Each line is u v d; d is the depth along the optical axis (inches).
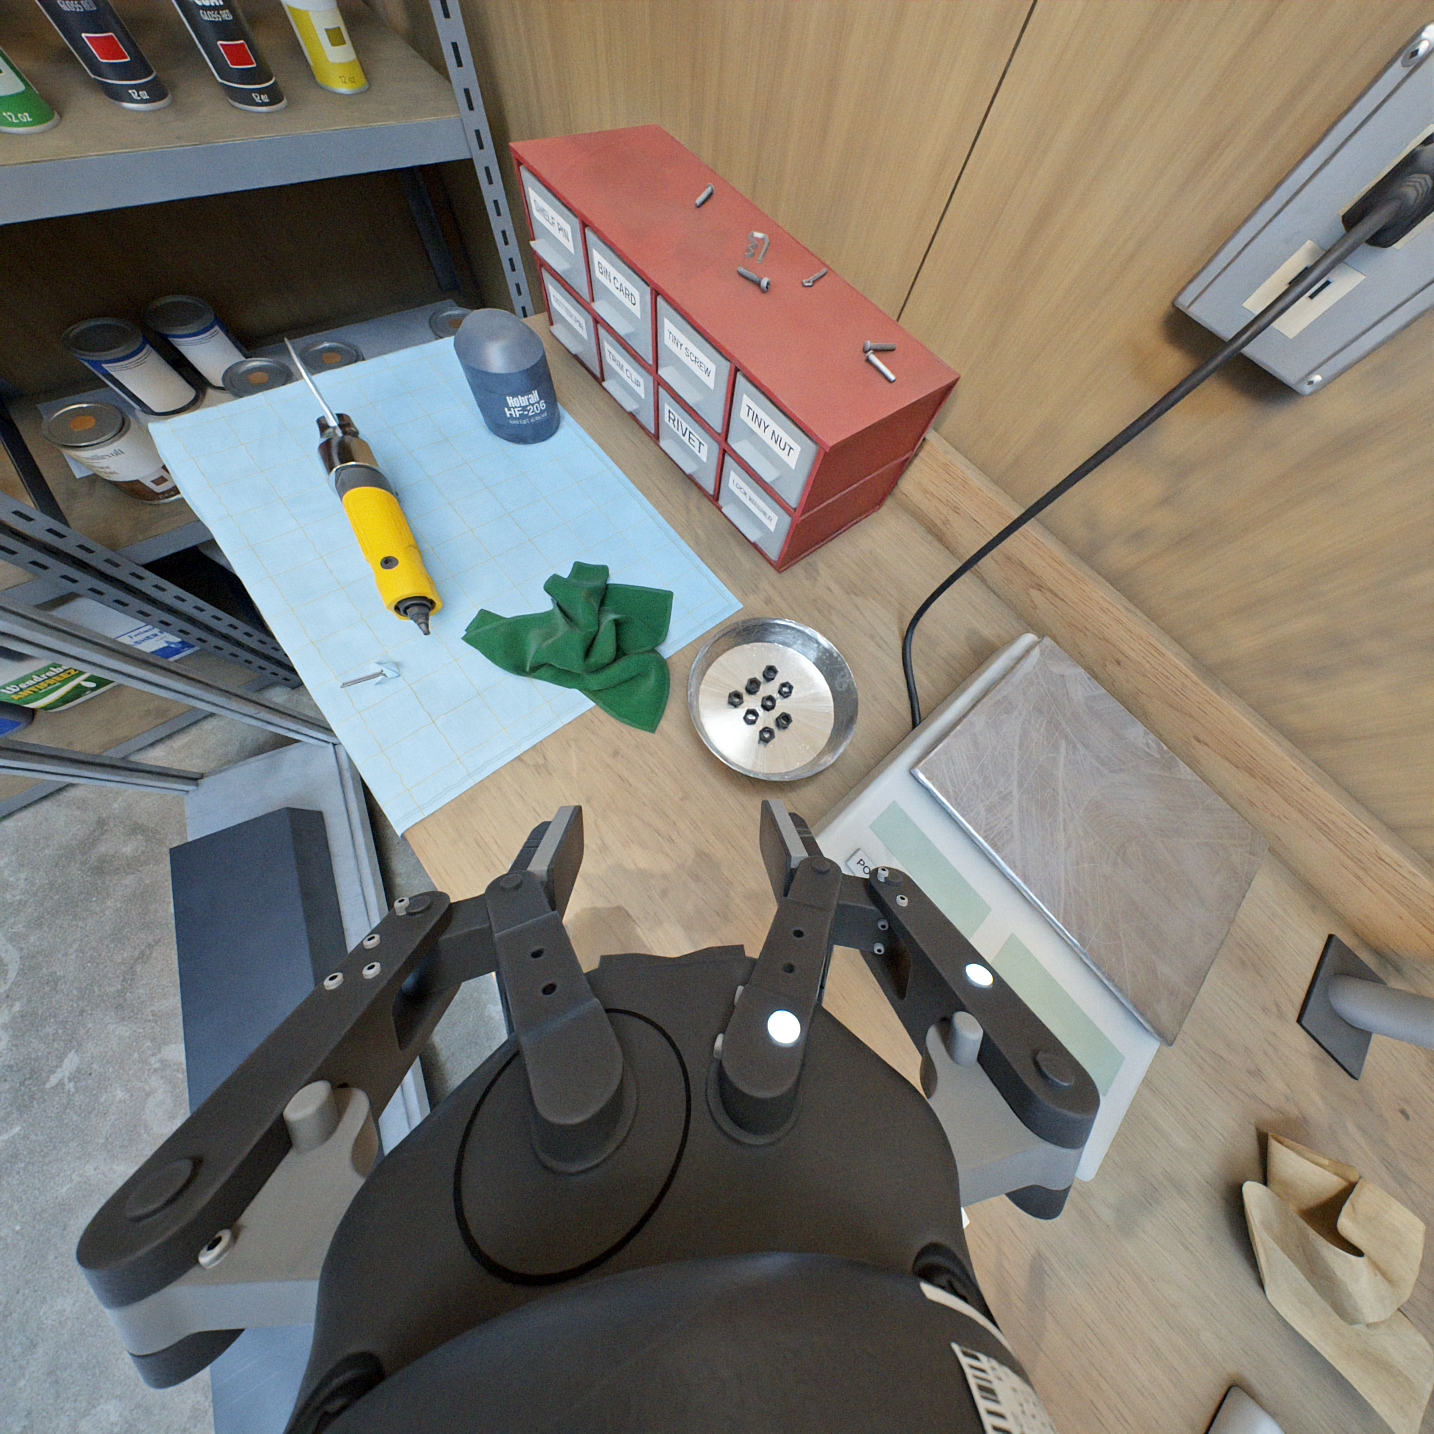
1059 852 12.50
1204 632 15.19
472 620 15.22
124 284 31.92
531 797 13.55
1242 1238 12.27
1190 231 10.79
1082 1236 11.73
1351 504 11.30
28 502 29.76
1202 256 10.87
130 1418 29.26
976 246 13.96
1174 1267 11.80
